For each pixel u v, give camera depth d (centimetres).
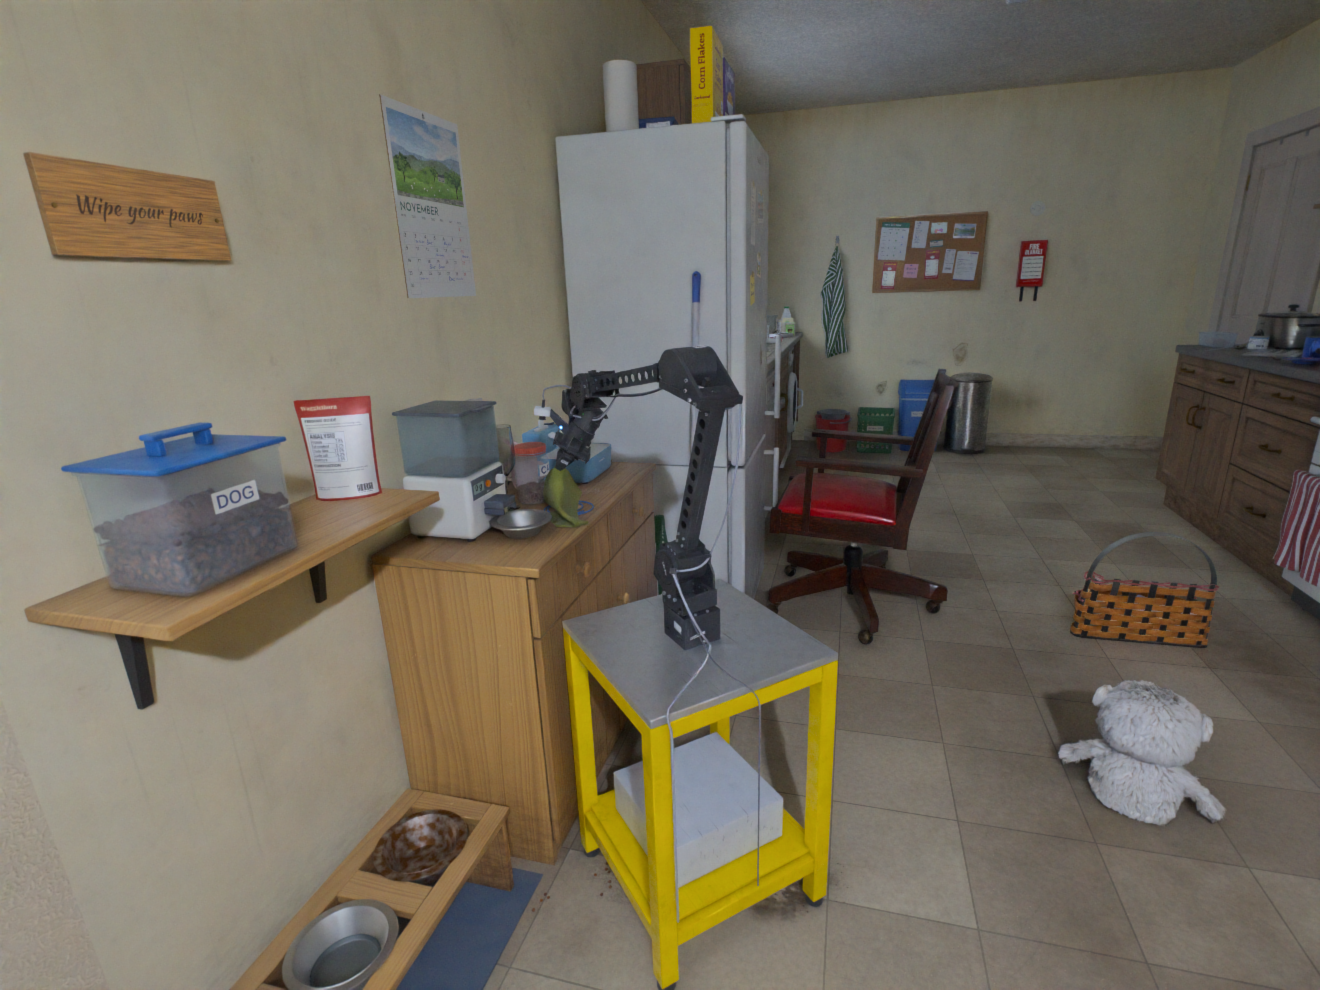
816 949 136.1
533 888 151.7
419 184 157.5
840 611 275.3
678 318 226.2
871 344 541.0
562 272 237.3
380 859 133.4
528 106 207.5
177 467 83.0
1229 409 314.5
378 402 147.9
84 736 93.1
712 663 125.9
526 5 203.3
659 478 245.0
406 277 154.6
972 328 518.5
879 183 506.2
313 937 118.9
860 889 149.2
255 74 114.2
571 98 237.6
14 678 84.8
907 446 527.8
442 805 147.4
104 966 97.2
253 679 119.6
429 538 154.2
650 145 212.5
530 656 141.7
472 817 143.7
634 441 243.3
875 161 502.7
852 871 153.8
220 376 110.6
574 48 238.1
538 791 152.4
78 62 88.5
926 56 394.9
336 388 135.6
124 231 93.8
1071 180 474.6
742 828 138.2
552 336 231.9
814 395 564.4
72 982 93.1
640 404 238.6
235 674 116.0
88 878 94.5
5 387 82.5
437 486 147.9
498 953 137.1
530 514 159.5
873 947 136.1
